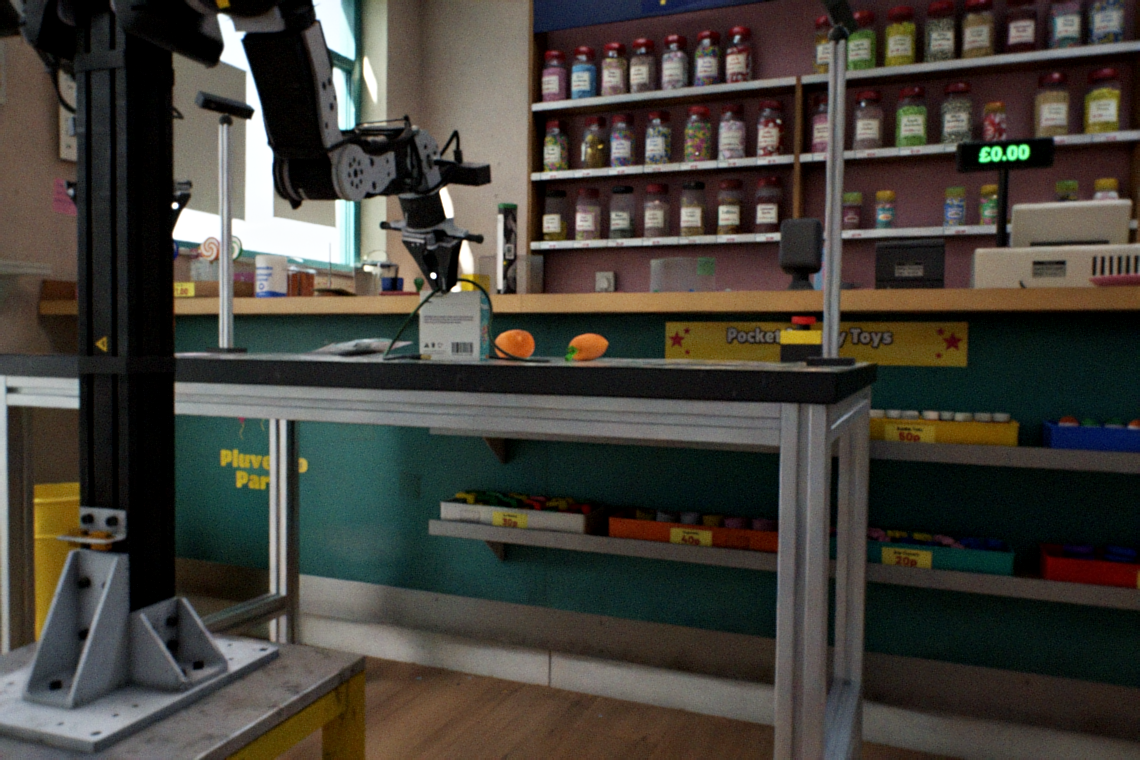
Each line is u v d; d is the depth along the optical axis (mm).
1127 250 1698
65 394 1373
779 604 945
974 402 1686
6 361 1393
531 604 2060
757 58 3656
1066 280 1739
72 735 726
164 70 859
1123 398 1592
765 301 1688
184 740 742
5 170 2374
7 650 1427
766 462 1841
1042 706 1655
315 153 878
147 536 854
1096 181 3109
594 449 1988
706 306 1732
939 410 1710
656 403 992
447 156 4242
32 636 1462
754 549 1726
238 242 2286
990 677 1687
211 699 827
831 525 1784
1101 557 1603
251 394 1216
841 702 1482
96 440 841
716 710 1928
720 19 3710
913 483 1732
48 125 2486
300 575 2313
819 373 912
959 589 1576
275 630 2055
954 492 1704
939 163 3403
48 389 1388
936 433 1594
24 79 2417
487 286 3857
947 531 1711
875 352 1752
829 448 950
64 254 2542
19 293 2419
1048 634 1650
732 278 3723
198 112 3204
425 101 4280
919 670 1736
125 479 831
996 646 1684
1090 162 3210
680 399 981
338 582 2267
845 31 1195
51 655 819
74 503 2075
